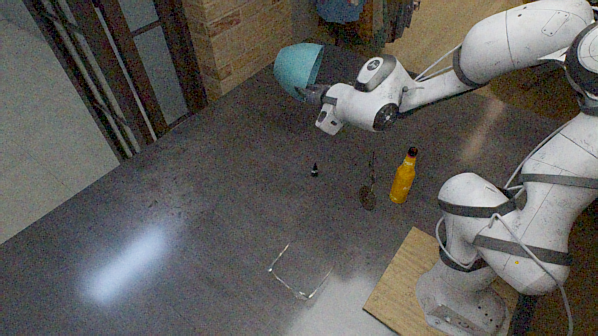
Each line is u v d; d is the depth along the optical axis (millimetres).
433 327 851
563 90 2938
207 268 985
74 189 2328
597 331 1661
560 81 3026
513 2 4118
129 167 1260
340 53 1768
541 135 1322
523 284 579
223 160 1273
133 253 1023
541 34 575
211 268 985
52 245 1049
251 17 1619
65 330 882
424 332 848
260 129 1385
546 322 1691
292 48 1020
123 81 1455
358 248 1016
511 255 587
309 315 890
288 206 1125
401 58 3351
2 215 2198
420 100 820
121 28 1299
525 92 2933
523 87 2939
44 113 2893
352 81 1597
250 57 1737
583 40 500
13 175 2427
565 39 567
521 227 584
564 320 1696
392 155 1270
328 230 1060
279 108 1474
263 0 1634
